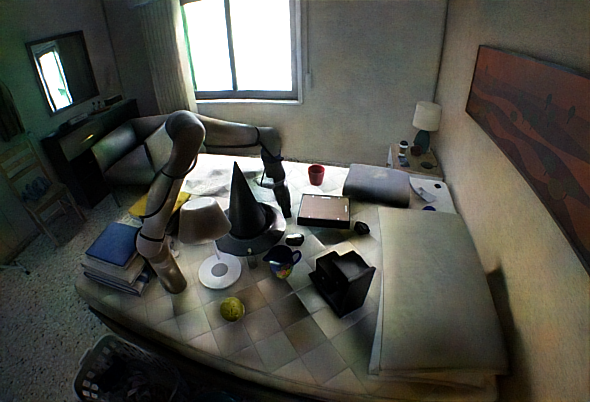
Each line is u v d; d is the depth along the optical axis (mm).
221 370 840
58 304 1393
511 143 804
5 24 1260
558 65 502
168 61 2355
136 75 2695
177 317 860
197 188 1543
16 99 1565
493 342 512
